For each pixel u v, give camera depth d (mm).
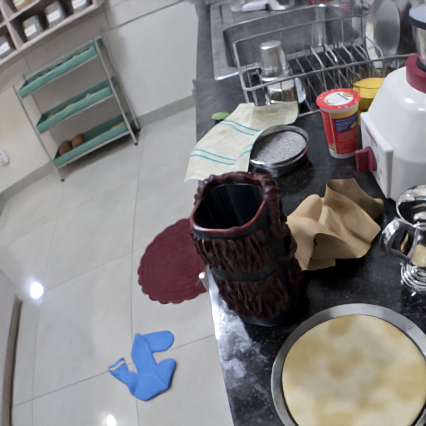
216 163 726
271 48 789
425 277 556
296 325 545
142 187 2024
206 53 1044
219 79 925
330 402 479
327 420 469
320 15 1246
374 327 527
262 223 413
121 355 1502
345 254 561
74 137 2052
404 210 490
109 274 1719
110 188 2056
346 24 1092
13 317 1578
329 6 1195
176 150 2174
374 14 811
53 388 1425
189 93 2347
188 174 747
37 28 1314
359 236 581
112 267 1740
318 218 618
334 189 558
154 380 1426
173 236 1803
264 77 853
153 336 1530
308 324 532
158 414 1377
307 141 680
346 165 701
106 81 1945
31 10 1270
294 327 543
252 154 690
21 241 1919
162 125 2354
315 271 587
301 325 528
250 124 751
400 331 524
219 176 425
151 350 1501
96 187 2081
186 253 1744
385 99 551
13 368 1474
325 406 477
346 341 518
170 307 1608
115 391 1422
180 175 2042
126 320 1585
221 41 1083
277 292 487
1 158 1899
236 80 910
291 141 696
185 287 1649
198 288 1642
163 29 1884
